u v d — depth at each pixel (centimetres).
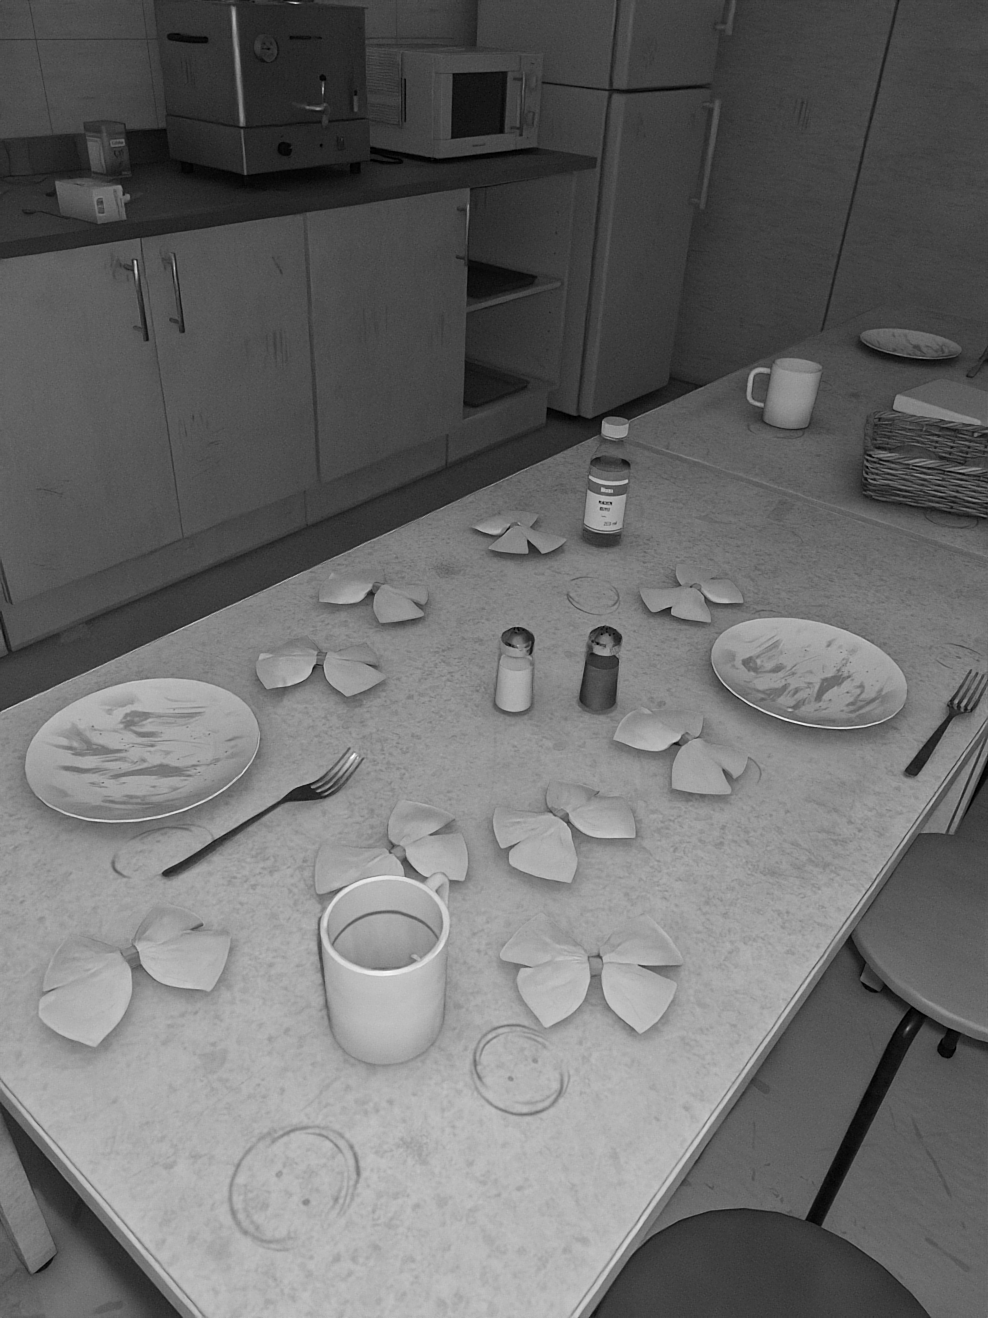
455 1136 62.1
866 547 131.6
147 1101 63.0
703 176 349.9
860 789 91.2
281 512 281.5
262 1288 54.4
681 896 79.4
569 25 306.8
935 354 204.2
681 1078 66.1
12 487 209.8
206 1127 61.8
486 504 136.9
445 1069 65.8
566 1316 54.0
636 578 121.7
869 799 90.1
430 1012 64.6
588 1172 60.6
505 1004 70.2
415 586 116.3
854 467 153.9
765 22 340.6
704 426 165.4
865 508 141.7
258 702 97.7
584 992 70.1
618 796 87.5
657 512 137.4
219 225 219.2
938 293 340.8
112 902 76.2
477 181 275.9
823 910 78.9
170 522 244.9
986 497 141.2
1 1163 109.9
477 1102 64.0
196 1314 53.2
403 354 285.4
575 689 102.0
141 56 252.5
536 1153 61.4
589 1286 55.3
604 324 345.6
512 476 145.0
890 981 110.8
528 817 84.0
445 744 93.7
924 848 126.7
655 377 387.8
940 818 142.1
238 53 225.4
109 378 217.2
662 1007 69.5
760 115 354.0
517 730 96.0
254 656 104.2
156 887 77.6
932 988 108.7
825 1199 123.5
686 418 168.1
